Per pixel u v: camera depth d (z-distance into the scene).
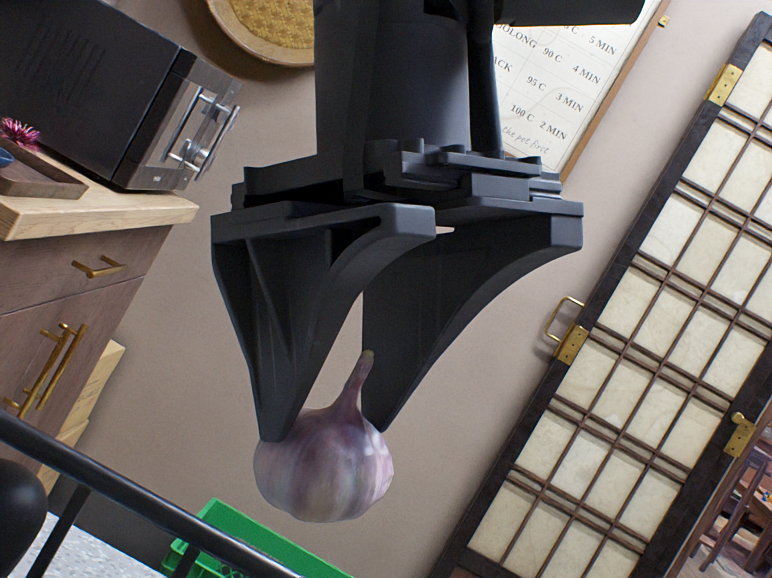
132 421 2.734
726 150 2.586
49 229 1.477
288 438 0.425
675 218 2.600
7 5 1.885
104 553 0.534
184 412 2.729
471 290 0.425
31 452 0.269
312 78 2.664
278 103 2.670
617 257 2.598
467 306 0.429
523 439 2.633
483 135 0.437
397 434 2.719
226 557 0.270
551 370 2.620
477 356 2.700
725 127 2.582
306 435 0.425
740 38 2.605
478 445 2.715
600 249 2.674
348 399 0.438
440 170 0.371
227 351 2.716
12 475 0.330
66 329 1.923
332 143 0.399
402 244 0.360
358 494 0.422
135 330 2.718
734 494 7.132
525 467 2.650
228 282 0.420
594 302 2.606
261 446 0.434
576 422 2.631
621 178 2.661
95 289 2.043
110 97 1.891
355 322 2.702
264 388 0.423
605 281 2.602
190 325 2.714
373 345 0.461
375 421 0.457
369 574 2.745
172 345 2.718
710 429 2.632
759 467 6.598
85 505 2.751
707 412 2.629
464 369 2.703
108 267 1.870
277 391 0.418
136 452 2.739
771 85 2.573
